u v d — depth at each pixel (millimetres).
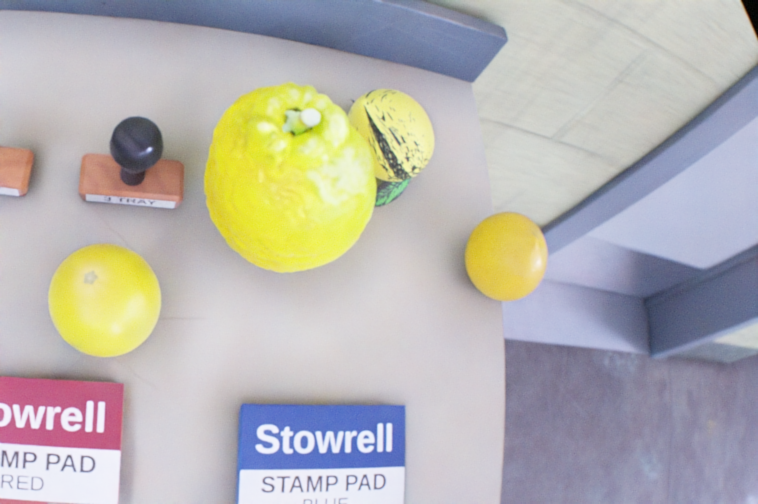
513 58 445
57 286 359
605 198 603
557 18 377
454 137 446
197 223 423
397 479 366
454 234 424
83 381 382
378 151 385
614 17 345
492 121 546
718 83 343
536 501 1220
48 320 406
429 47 431
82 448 372
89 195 412
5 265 415
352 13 416
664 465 1224
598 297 1350
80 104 446
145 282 355
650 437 1248
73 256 364
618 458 1237
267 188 327
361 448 371
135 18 466
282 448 372
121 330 350
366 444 372
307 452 371
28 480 367
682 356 1293
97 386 381
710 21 282
